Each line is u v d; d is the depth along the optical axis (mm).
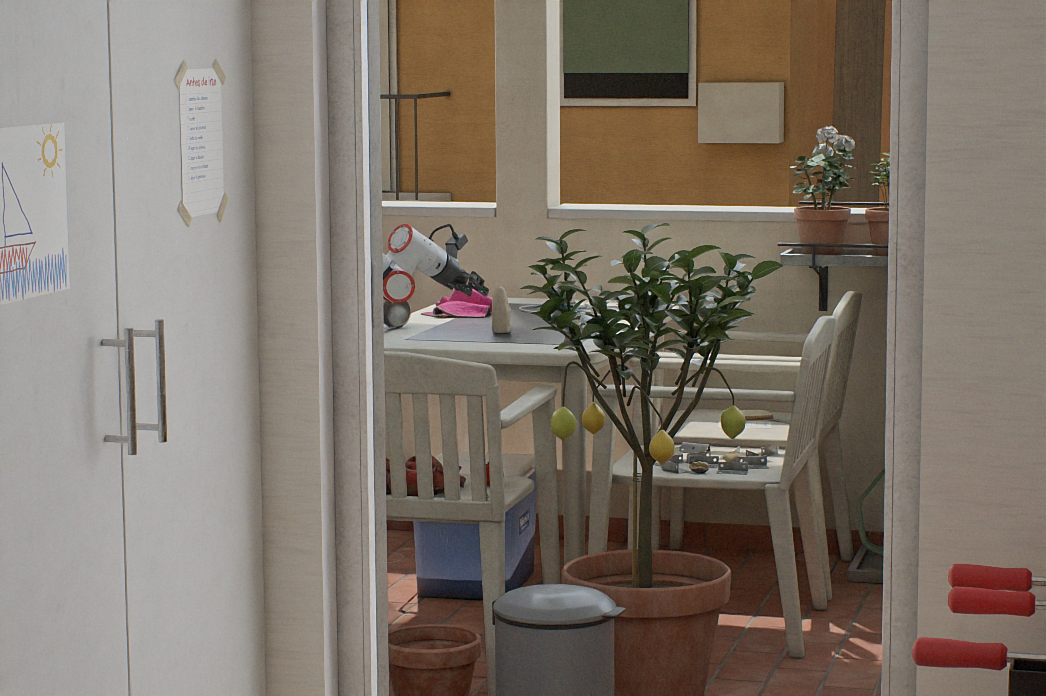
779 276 6481
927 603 3252
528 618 4465
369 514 3534
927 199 3175
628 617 4870
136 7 3011
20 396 2731
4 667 2713
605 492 5507
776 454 5796
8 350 2699
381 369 3623
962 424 3204
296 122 3414
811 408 5667
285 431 3486
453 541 6024
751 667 5385
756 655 5489
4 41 2666
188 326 3208
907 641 3327
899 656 3333
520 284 6693
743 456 5771
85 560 2915
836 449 6389
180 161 3164
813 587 5896
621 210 6574
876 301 6416
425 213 6736
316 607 3512
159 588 3140
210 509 3305
